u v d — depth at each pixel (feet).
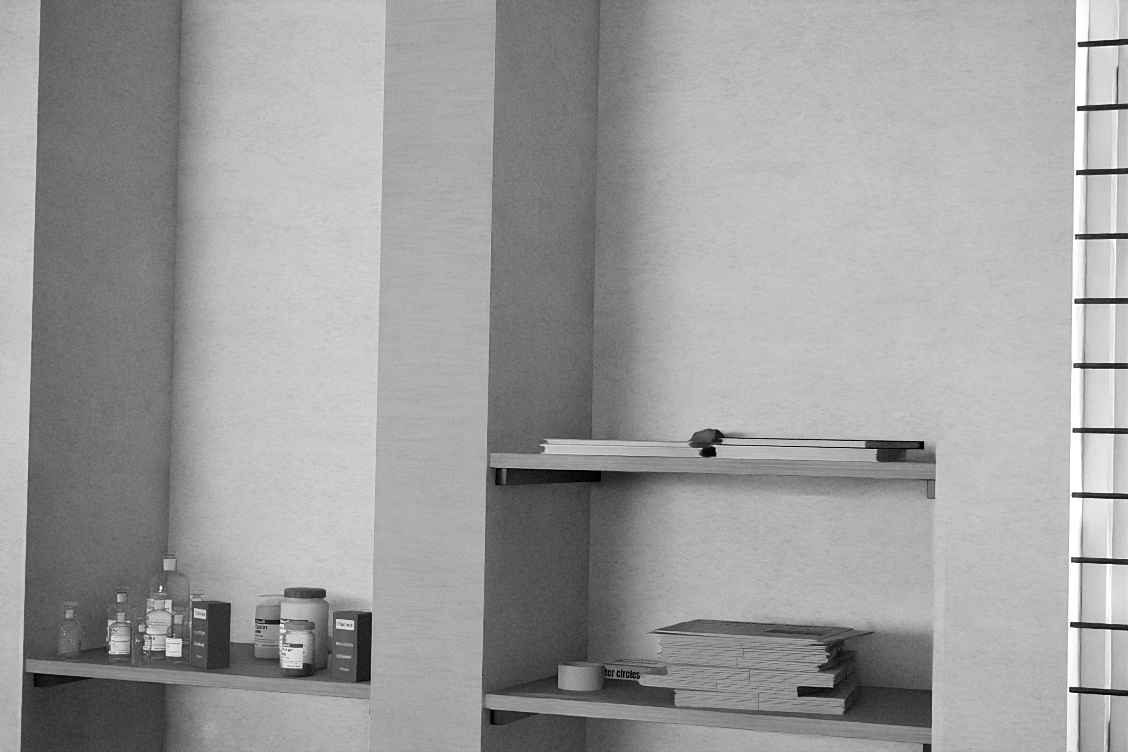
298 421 15.621
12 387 14.484
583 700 12.743
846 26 14.001
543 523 13.846
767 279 14.167
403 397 13.231
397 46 13.334
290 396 15.656
